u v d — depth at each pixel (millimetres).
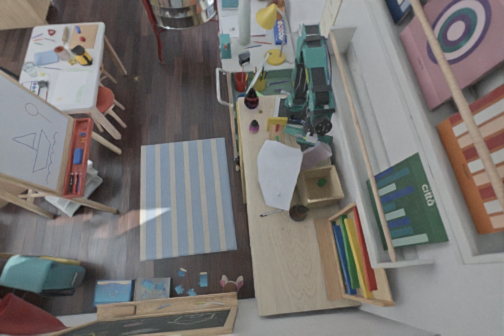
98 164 2228
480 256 388
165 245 1997
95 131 2340
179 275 1926
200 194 2143
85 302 1854
